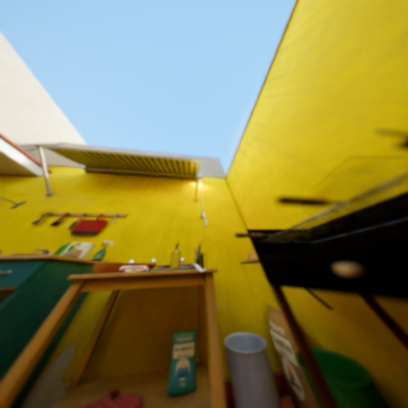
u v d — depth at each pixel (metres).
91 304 0.773
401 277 0.162
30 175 1.759
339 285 0.218
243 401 0.465
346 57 0.580
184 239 1.243
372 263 0.188
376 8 0.490
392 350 0.401
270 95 1.169
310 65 0.766
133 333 0.699
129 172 2.097
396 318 0.398
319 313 0.625
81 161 1.785
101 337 0.673
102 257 0.917
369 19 0.509
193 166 1.875
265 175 1.166
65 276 0.648
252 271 1.070
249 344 0.674
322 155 0.660
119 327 0.711
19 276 0.493
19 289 0.474
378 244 0.183
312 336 0.651
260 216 1.205
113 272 0.585
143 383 0.508
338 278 0.229
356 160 0.521
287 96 0.946
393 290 0.161
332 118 0.623
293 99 0.885
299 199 0.216
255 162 1.371
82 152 1.529
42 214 1.253
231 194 2.072
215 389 0.348
